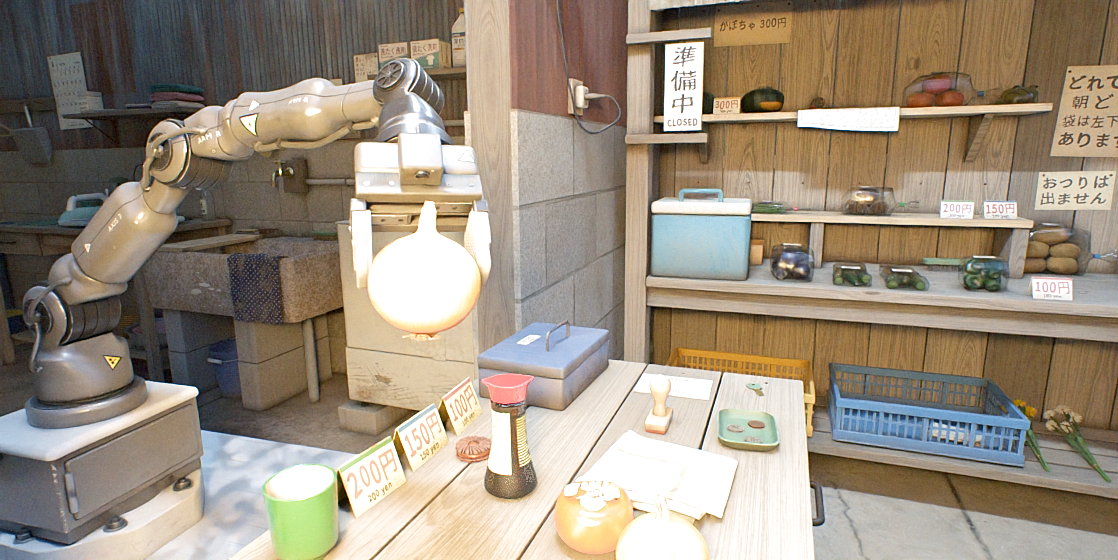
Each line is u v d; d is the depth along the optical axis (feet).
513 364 3.094
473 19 3.957
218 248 10.043
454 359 7.388
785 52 6.925
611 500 1.941
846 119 6.175
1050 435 6.395
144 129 11.061
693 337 7.966
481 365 3.178
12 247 10.192
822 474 6.894
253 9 9.638
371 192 1.465
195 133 2.020
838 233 7.086
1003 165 6.374
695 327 7.930
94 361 2.525
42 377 2.441
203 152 2.044
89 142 11.668
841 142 6.892
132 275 2.436
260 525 2.736
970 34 6.263
